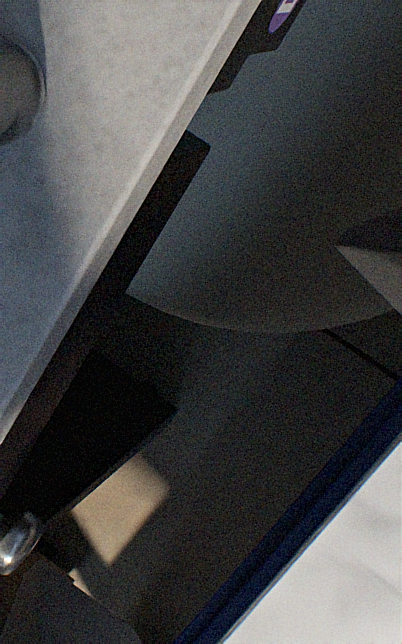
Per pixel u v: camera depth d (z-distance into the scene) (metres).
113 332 1.342
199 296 0.808
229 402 1.307
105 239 0.503
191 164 0.578
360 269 0.095
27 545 0.628
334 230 0.761
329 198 0.756
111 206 0.496
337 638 0.513
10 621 0.092
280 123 0.757
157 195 0.560
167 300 0.819
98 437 1.195
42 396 0.608
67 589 0.097
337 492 1.050
